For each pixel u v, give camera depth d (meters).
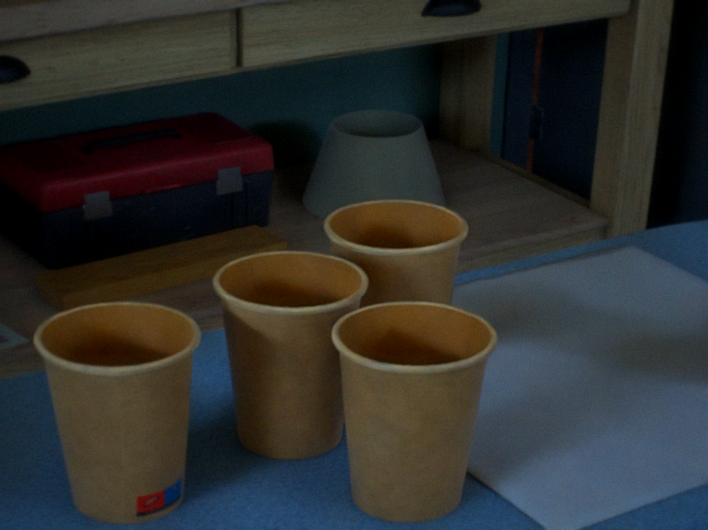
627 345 1.214
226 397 1.135
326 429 1.057
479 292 1.290
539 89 3.393
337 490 1.029
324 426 1.054
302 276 1.071
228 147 2.736
